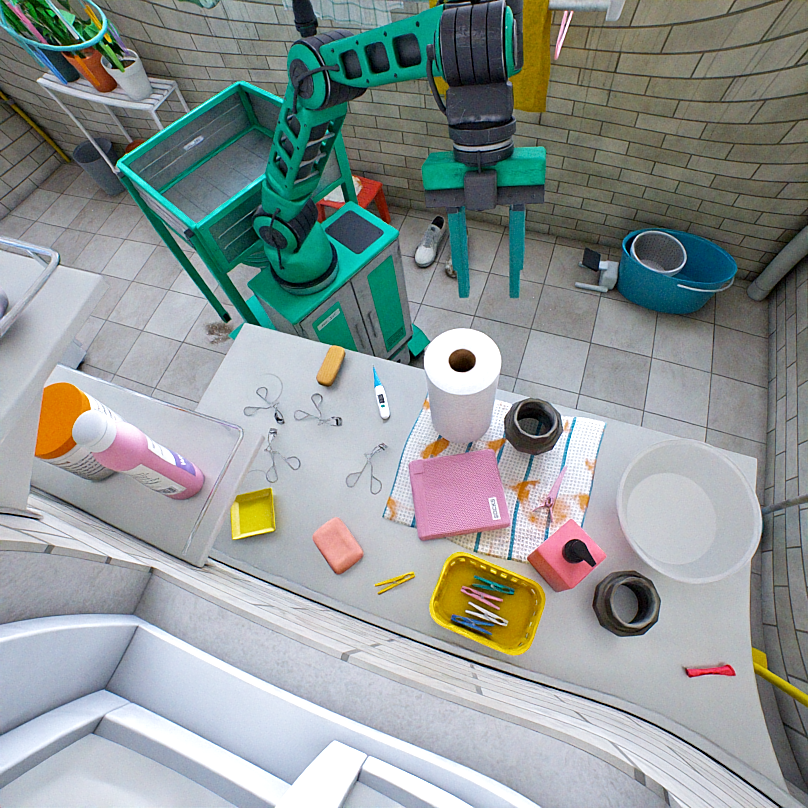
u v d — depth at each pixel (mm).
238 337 1119
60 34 1948
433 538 860
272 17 1723
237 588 550
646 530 841
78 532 418
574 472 903
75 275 354
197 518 618
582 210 2081
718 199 1772
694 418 1804
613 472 898
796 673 1348
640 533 840
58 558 316
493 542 861
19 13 1613
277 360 1081
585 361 1957
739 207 1766
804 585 1356
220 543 909
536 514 876
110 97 2096
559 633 786
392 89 1859
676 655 748
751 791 607
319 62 653
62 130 2762
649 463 855
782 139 1532
